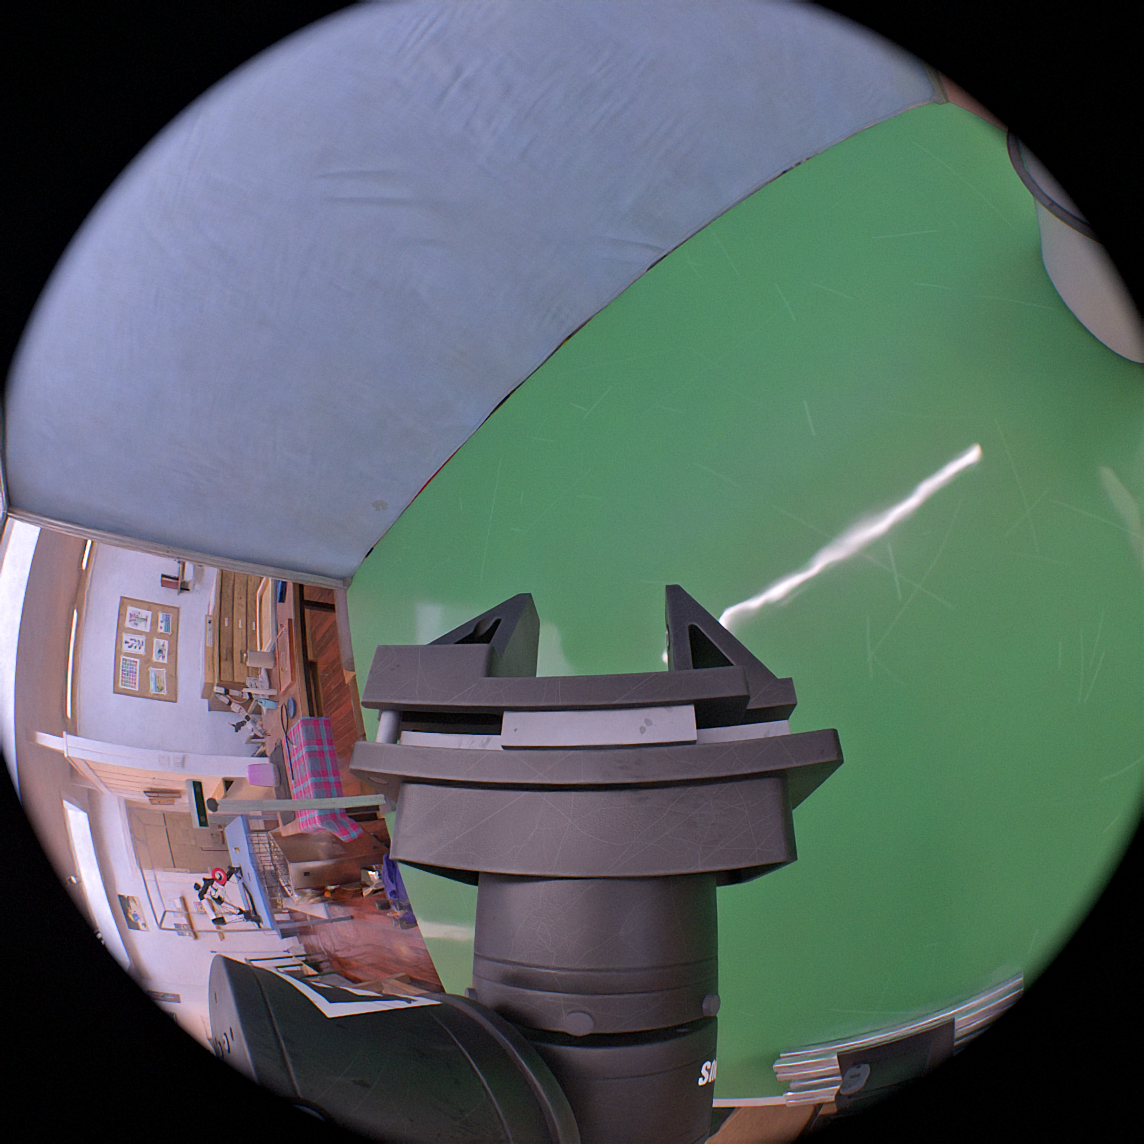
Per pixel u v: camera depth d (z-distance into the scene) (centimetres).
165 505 65.6
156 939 209.3
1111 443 21.7
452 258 53.8
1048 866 19.6
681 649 13.1
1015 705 27.8
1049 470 27.7
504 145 40.4
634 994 6.0
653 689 9.6
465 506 81.4
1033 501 29.0
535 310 66.3
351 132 31.3
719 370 53.7
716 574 50.3
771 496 47.5
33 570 142.6
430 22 20.0
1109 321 16.6
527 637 14.4
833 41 23.5
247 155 26.6
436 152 38.4
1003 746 27.7
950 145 29.8
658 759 8.6
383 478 86.3
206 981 223.8
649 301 62.7
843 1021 27.2
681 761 8.5
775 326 49.4
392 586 94.0
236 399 57.2
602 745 9.2
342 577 108.3
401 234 47.6
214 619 288.6
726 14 22.6
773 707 11.5
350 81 24.2
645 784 8.4
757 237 52.1
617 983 6.2
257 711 326.0
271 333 50.9
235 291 42.5
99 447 46.5
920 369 37.6
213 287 39.9
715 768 8.3
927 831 30.6
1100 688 21.1
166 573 314.5
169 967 194.2
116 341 35.4
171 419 52.5
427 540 87.7
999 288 30.1
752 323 51.5
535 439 72.7
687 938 7.2
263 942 329.8
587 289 64.6
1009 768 26.7
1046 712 25.3
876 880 32.2
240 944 303.2
